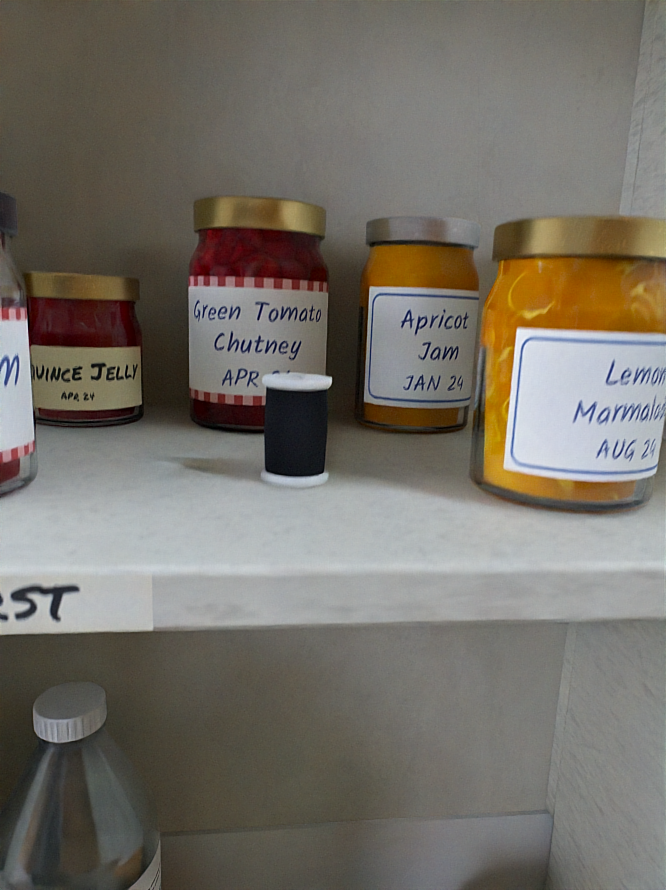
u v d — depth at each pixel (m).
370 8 0.427
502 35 0.440
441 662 0.538
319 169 0.444
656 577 0.199
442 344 0.377
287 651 0.519
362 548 0.201
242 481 0.272
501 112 0.450
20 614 0.177
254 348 0.357
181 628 0.185
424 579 0.190
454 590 0.192
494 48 0.441
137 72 0.418
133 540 0.200
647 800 0.430
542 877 0.581
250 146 0.436
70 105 0.418
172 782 0.531
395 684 0.537
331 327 0.468
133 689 0.510
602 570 0.197
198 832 0.541
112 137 0.425
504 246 0.246
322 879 0.553
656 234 0.224
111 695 0.509
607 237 0.222
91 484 0.258
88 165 0.426
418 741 0.551
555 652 0.549
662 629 0.417
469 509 0.246
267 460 0.270
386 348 0.382
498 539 0.214
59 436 0.345
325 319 0.384
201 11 0.415
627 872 0.452
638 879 0.439
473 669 0.543
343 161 0.445
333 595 0.188
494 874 0.574
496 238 0.254
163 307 0.451
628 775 0.452
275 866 0.544
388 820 0.562
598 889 0.489
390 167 0.449
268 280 0.351
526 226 0.235
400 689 0.538
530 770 0.571
